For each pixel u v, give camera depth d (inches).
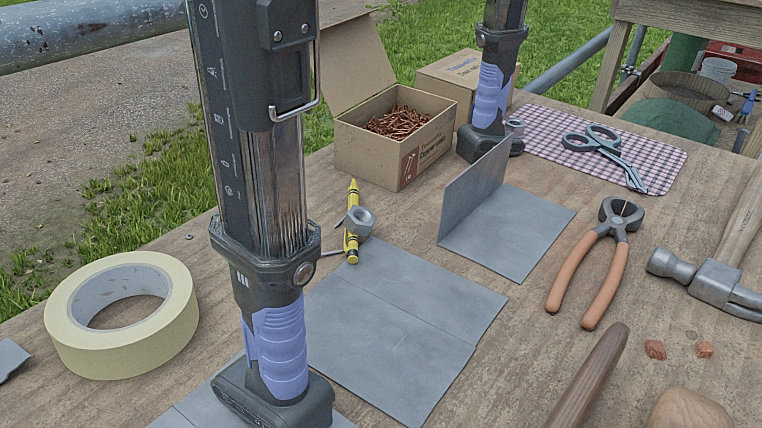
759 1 55.06
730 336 19.48
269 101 8.83
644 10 62.77
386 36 447.58
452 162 28.85
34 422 15.49
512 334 19.07
